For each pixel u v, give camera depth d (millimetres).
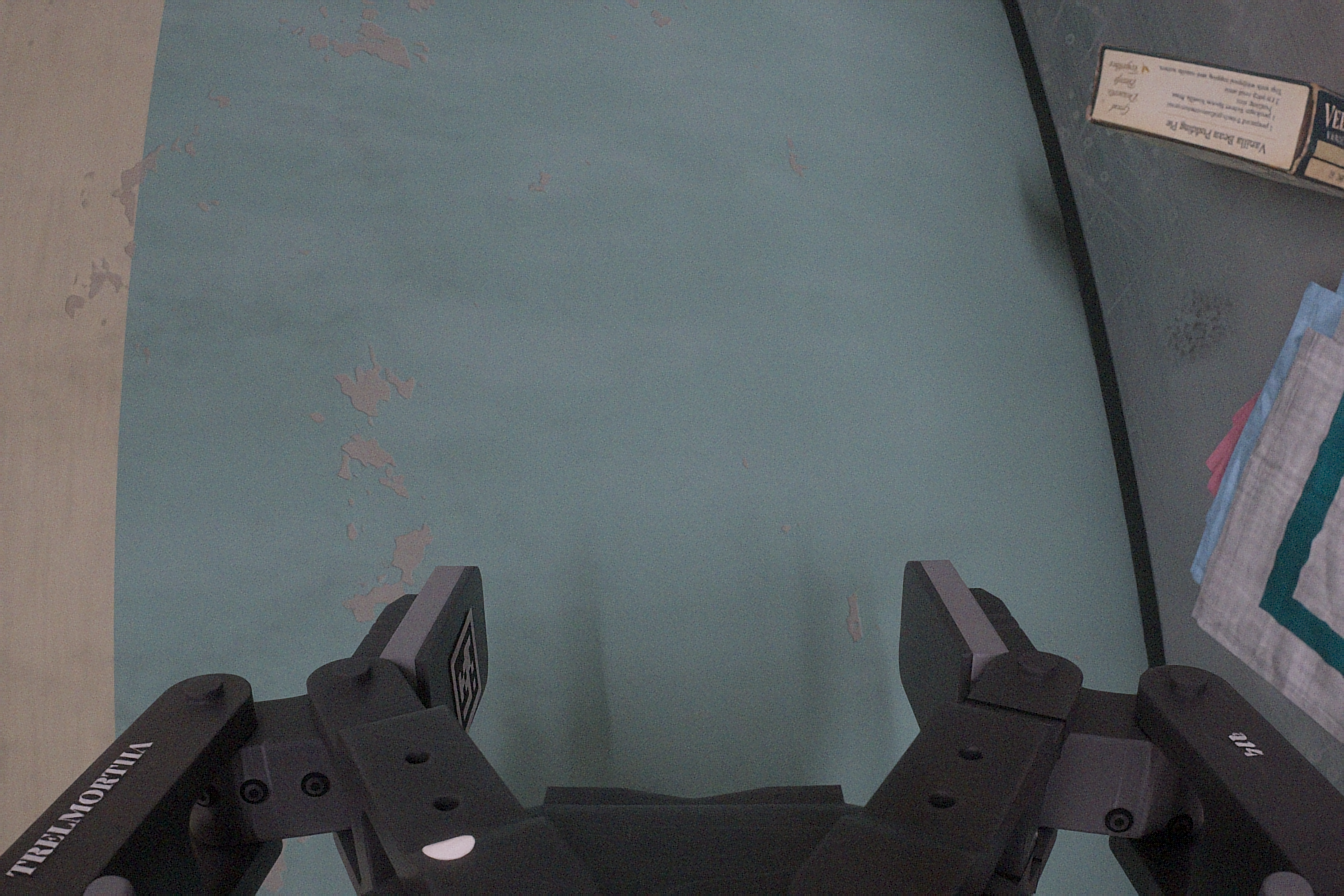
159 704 116
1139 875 109
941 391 459
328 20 386
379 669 125
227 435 329
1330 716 355
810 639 397
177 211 342
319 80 377
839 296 450
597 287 401
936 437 450
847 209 466
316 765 119
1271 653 384
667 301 412
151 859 93
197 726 111
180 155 347
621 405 391
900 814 85
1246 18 398
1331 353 352
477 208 390
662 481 390
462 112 399
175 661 304
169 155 345
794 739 382
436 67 400
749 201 444
